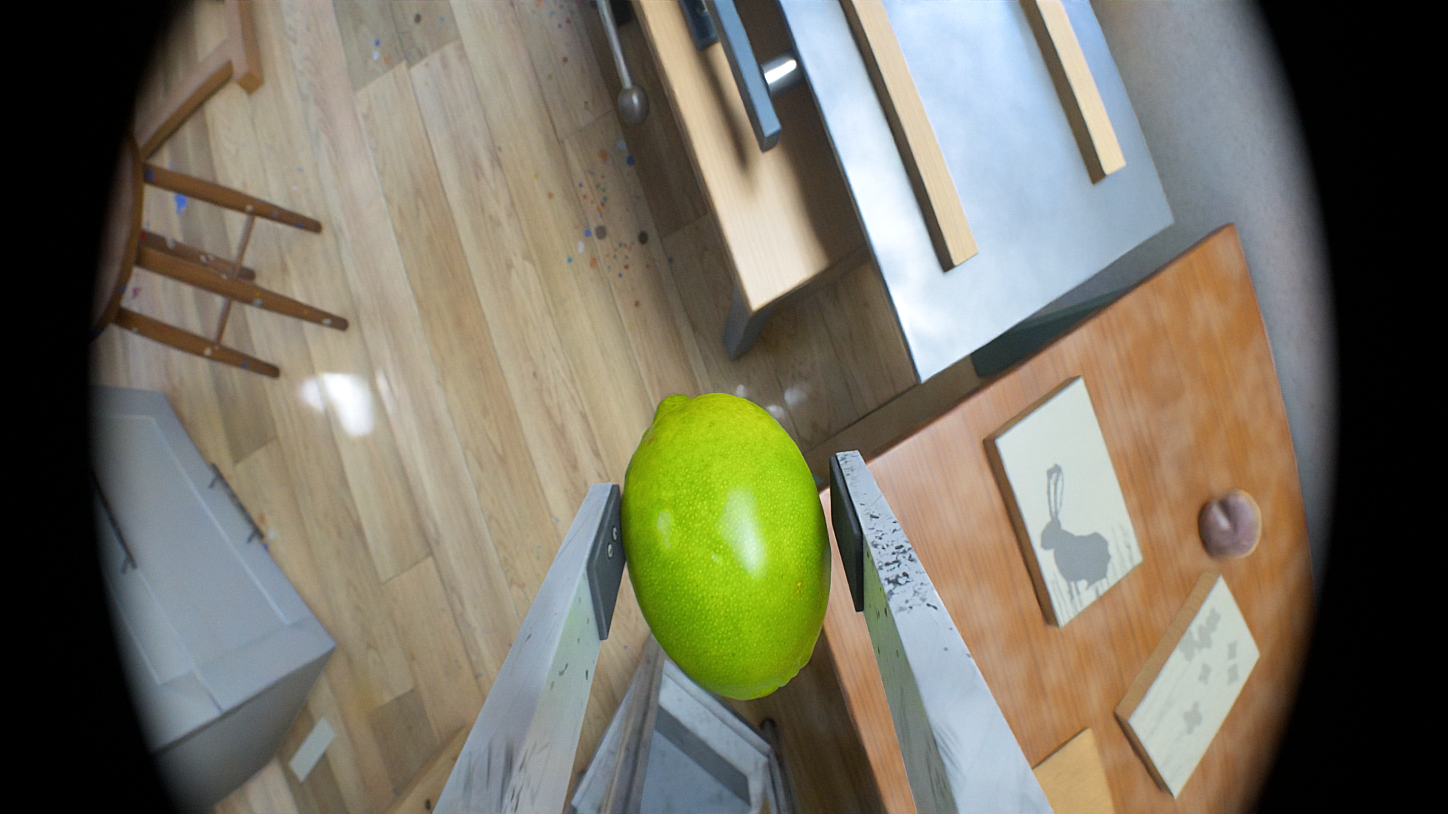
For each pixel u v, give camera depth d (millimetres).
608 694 1286
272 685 1043
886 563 110
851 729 1294
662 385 1310
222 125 1309
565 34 1332
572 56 1331
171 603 933
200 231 1299
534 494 1297
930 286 480
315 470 1287
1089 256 484
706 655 133
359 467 1291
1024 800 66
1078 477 473
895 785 483
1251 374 502
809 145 601
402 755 1271
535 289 1311
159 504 1062
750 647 130
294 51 1318
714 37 589
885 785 483
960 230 461
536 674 98
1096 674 489
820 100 483
